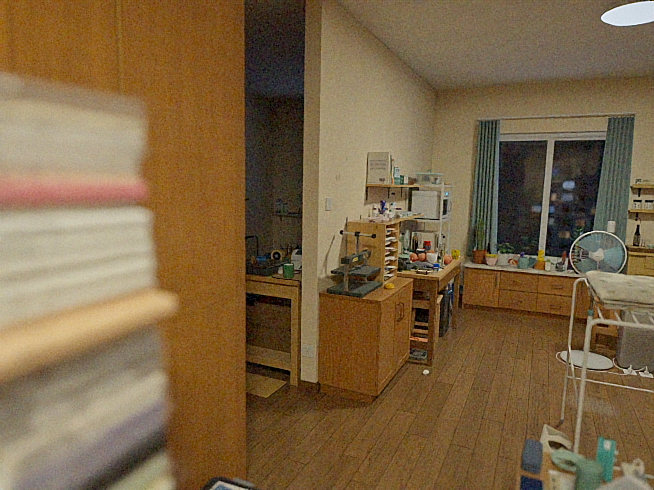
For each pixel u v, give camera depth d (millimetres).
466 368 3668
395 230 3573
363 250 3357
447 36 3656
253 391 3170
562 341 4362
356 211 3616
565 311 4950
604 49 3911
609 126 4968
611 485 1167
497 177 5459
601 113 4919
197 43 1570
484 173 5489
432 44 3871
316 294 3083
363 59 3506
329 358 3128
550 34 3558
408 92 4661
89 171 524
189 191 1590
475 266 5280
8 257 436
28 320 458
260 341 3570
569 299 4920
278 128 6762
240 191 1853
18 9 1053
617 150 4905
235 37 1749
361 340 3007
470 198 5697
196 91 1583
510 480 2277
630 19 3007
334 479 2257
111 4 1261
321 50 2870
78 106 497
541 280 5018
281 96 6347
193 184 1605
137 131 564
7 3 1027
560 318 5024
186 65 1531
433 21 3329
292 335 3251
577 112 5097
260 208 6649
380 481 2249
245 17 3327
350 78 3310
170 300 612
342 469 2337
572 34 3547
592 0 2900
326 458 2428
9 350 418
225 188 1768
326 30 2910
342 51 3151
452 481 2260
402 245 4469
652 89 4782
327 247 3176
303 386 3198
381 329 2967
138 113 564
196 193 1623
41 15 1101
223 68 1703
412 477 2285
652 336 3609
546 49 3945
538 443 1644
